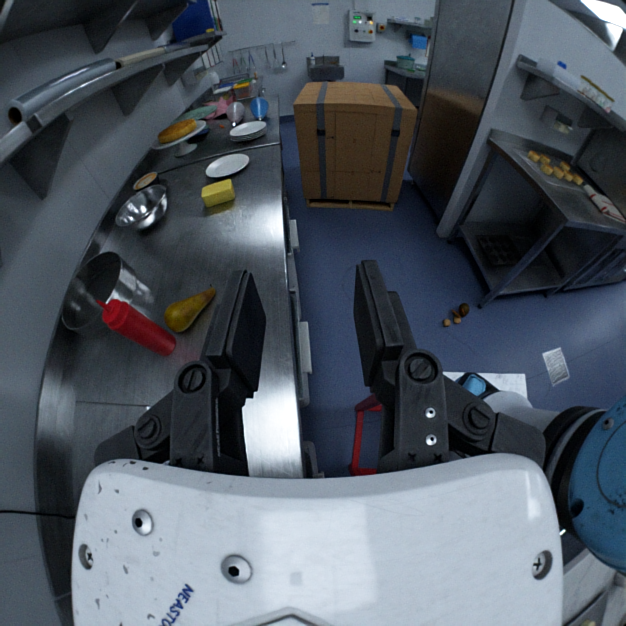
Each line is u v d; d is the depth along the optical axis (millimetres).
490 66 608
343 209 1890
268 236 576
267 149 808
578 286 1226
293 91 2509
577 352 1164
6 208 263
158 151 955
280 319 471
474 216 1483
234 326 70
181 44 698
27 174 291
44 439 324
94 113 490
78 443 289
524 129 796
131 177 772
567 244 1139
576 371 1104
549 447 80
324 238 1749
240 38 1703
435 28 766
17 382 299
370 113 1127
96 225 624
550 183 677
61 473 318
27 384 328
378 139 1285
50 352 408
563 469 63
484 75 679
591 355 1127
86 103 433
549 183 703
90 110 465
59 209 449
